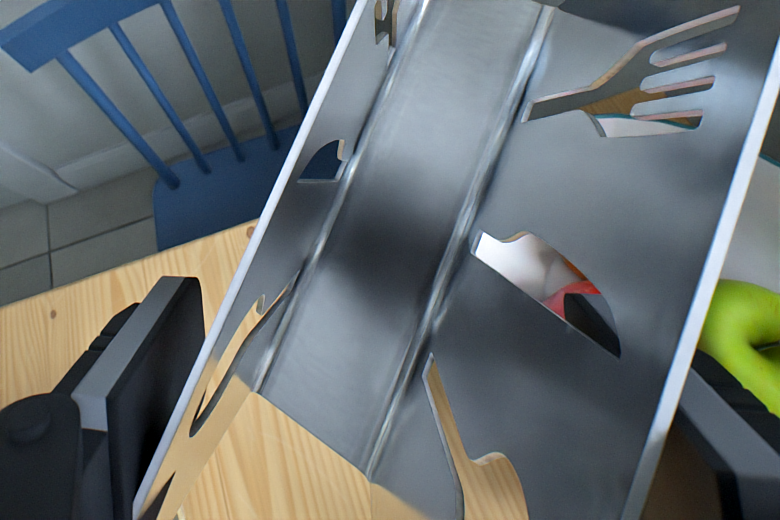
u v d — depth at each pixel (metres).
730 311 0.284
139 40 0.879
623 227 0.074
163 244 0.727
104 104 0.611
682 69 0.076
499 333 0.101
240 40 0.605
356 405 0.151
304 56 1.072
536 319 0.088
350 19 0.075
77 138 1.101
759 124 0.058
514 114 0.157
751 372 0.268
